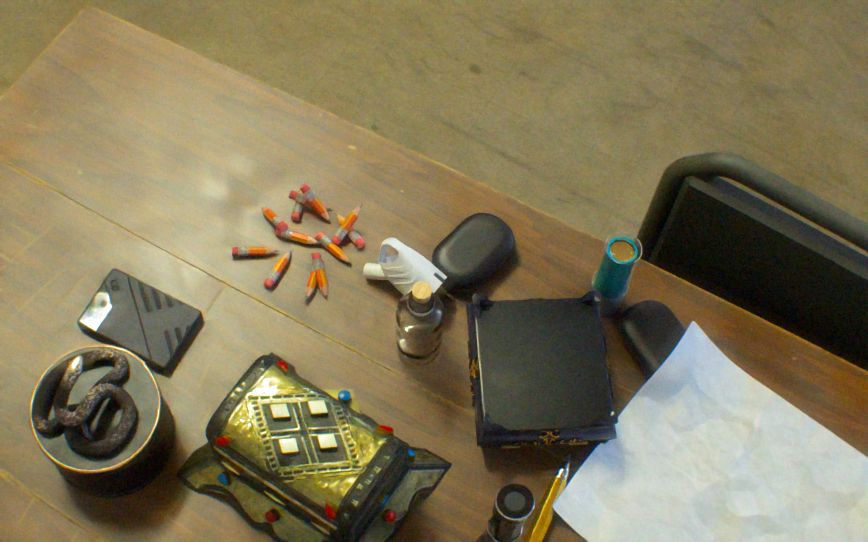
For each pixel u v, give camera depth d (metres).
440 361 0.904
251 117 1.023
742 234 0.973
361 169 0.997
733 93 2.076
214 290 0.928
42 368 0.883
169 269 0.936
